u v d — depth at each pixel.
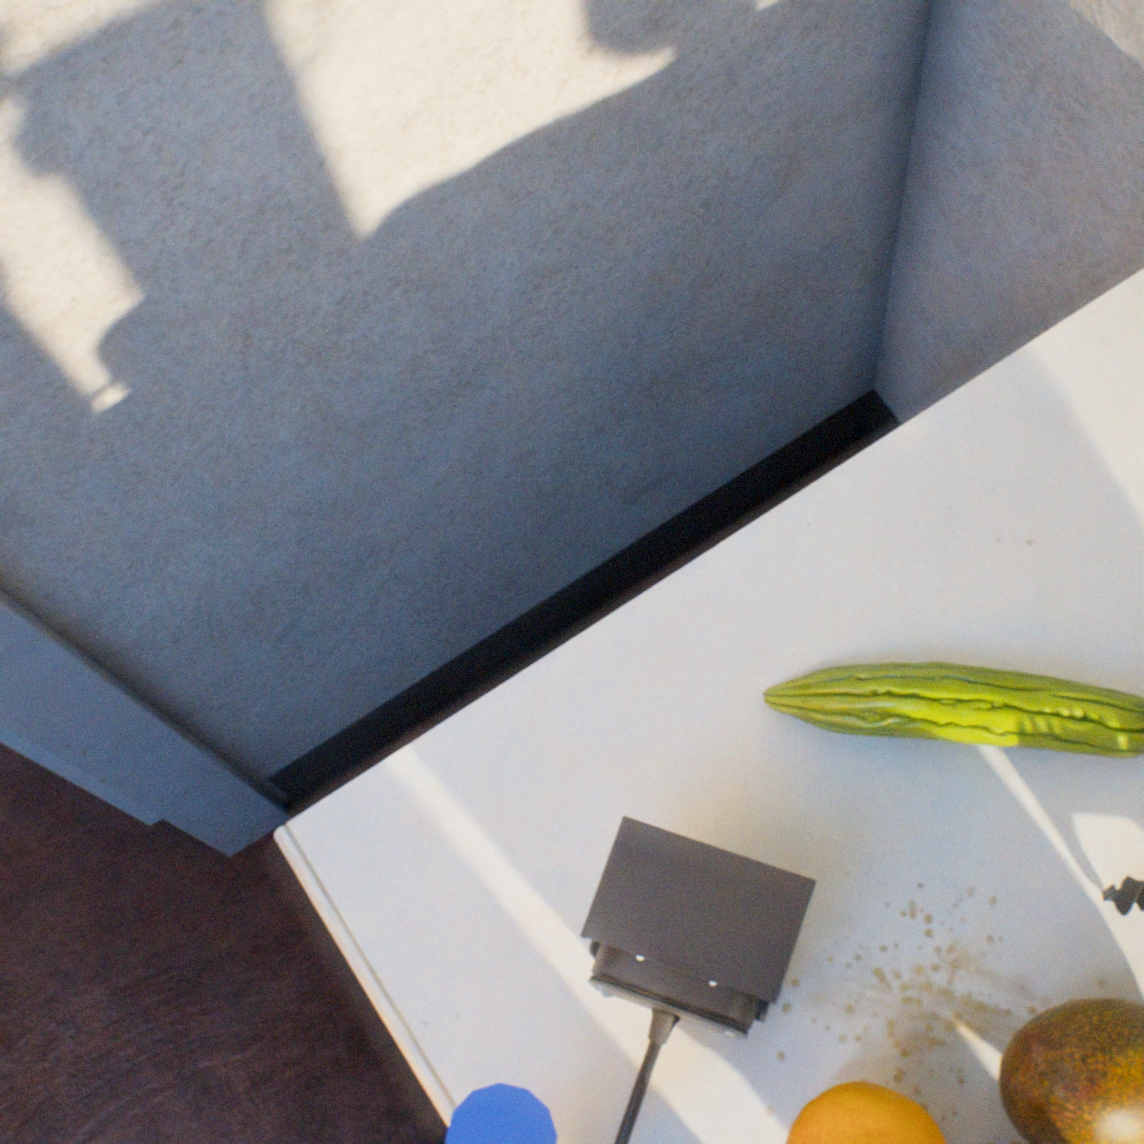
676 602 0.869
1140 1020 0.728
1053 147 1.117
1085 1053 0.714
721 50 1.053
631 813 0.839
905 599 0.859
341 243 0.996
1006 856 0.816
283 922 1.745
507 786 0.849
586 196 1.110
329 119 0.893
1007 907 0.809
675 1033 0.806
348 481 1.256
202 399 1.050
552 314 1.220
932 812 0.826
